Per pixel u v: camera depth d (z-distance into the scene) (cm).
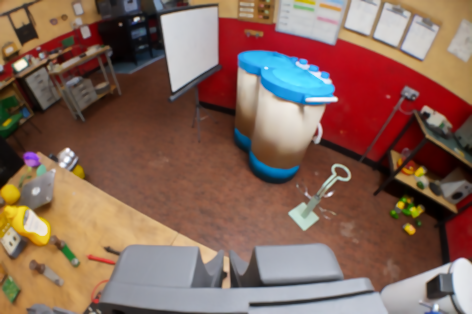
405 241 142.2
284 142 135.6
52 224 59.3
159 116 241.9
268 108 121.9
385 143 162.8
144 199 170.4
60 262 51.9
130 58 412.5
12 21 160.9
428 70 89.9
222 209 164.2
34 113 283.0
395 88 119.1
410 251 136.4
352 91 145.1
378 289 121.9
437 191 130.3
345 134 183.2
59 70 172.2
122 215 61.4
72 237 56.7
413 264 129.4
